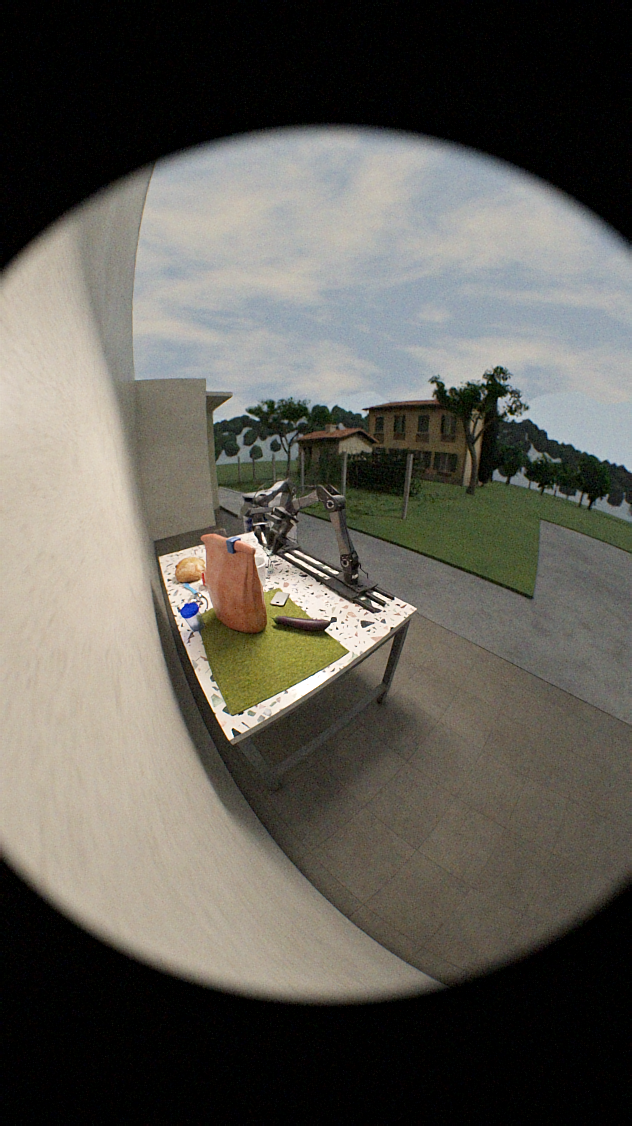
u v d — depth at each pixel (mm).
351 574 1044
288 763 777
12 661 73
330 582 1097
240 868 198
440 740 1018
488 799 656
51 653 134
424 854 490
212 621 831
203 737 804
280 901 171
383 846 552
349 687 1395
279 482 1342
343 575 1140
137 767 190
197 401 3322
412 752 975
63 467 238
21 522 120
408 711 1215
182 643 1631
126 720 243
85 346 244
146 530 2347
